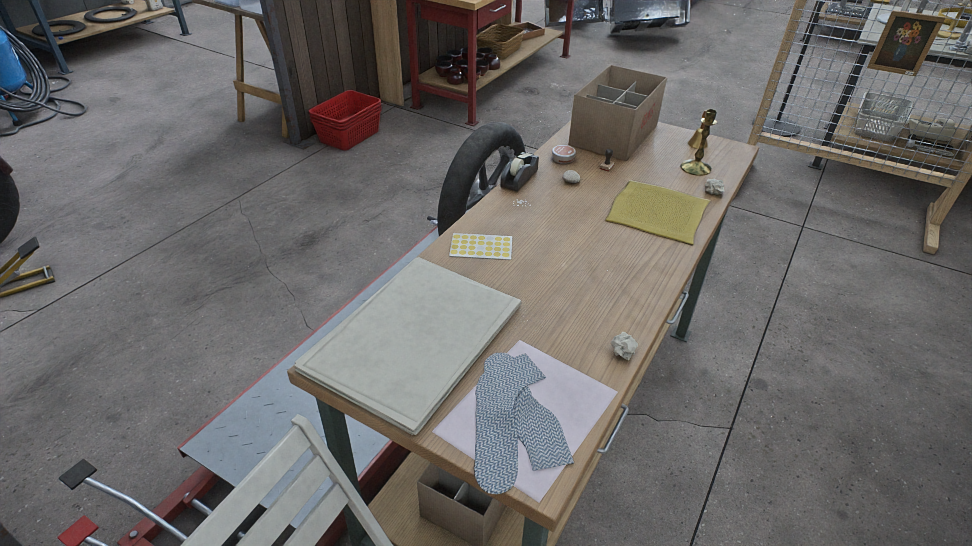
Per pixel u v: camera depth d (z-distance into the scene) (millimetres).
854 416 2284
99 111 4105
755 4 6207
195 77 4576
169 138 3843
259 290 2763
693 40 5391
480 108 4273
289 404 2048
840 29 5635
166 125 3976
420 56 4591
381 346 1282
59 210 3216
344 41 3855
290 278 2830
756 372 2438
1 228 2898
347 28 3839
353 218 3213
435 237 2786
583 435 1148
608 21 5463
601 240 1625
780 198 3431
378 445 1930
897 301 2781
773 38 5444
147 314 2633
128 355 2452
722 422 2249
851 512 1992
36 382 2343
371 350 1273
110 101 4226
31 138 3799
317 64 3725
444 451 1117
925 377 2438
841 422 2262
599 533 1915
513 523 1725
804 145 3279
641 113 1915
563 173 1891
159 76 4572
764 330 2631
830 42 5373
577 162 1945
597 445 1144
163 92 4360
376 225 3168
